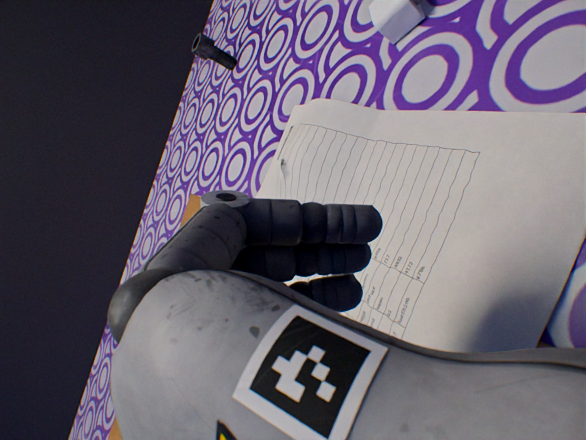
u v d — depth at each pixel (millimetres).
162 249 87
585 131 163
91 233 641
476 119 205
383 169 249
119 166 649
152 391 58
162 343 58
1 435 613
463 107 214
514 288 167
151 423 59
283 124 371
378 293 220
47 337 629
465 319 177
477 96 209
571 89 172
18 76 546
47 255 608
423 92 241
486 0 222
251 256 129
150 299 65
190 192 524
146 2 630
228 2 622
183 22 671
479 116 204
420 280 202
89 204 631
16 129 556
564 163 166
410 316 200
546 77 182
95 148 622
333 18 350
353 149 268
